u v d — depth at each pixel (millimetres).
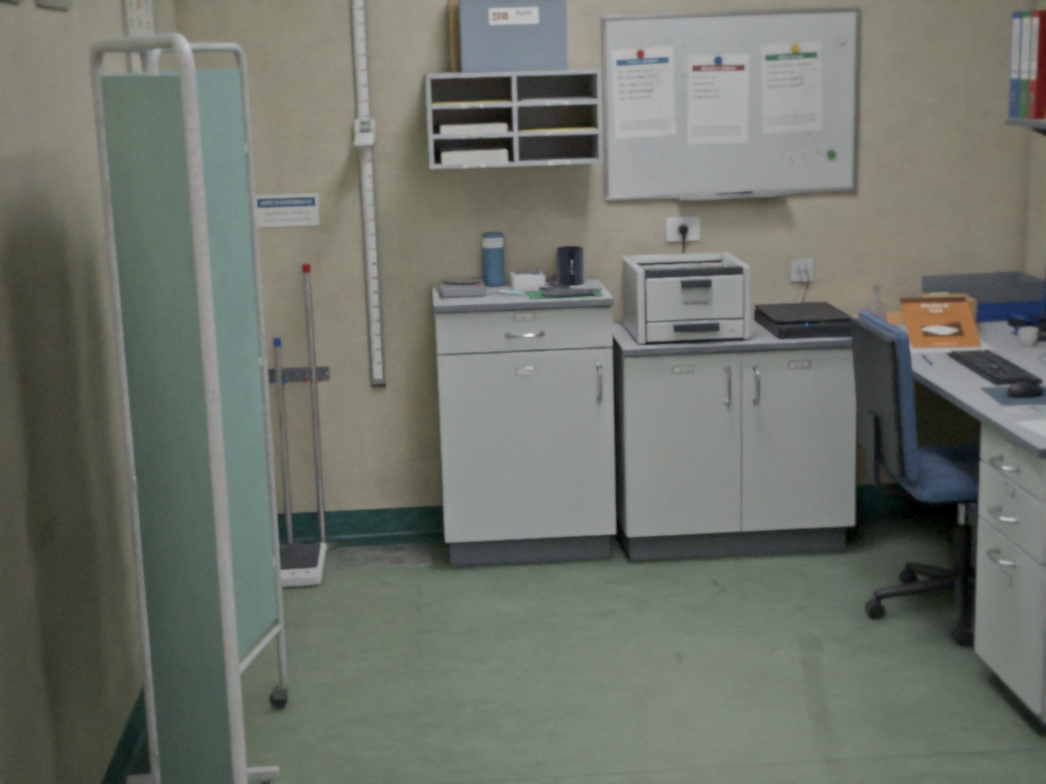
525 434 5133
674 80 5353
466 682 4299
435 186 5380
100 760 3543
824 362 5114
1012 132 5487
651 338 5066
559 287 5288
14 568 2885
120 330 2780
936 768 3716
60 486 3269
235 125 3770
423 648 4554
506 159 5075
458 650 4531
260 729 4042
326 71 5273
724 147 5413
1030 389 4164
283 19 5228
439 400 5108
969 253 5567
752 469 5173
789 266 5529
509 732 3976
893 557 5231
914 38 5394
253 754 3899
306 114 5298
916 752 3801
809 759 3779
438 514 5625
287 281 5411
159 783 2964
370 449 5557
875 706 4068
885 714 4018
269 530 4029
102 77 2660
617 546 5431
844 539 5311
